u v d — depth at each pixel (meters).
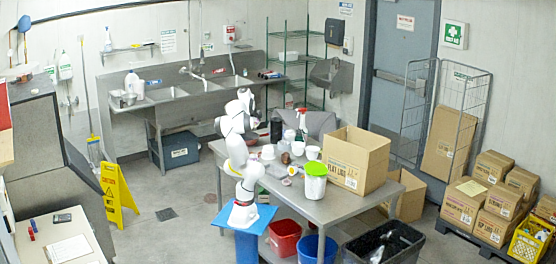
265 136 3.451
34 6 3.649
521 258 3.047
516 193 3.248
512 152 3.818
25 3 3.552
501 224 3.205
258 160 3.017
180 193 4.401
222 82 5.321
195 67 5.093
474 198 3.447
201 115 4.741
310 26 5.930
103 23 4.262
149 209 4.088
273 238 3.061
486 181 3.720
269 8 5.498
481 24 3.769
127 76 4.475
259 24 5.498
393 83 5.084
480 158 3.738
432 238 3.707
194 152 5.004
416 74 4.759
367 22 5.028
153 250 3.488
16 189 2.449
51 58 4.016
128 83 4.474
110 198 3.703
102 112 4.426
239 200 2.616
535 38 3.280
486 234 3.358
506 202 3.192
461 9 3.915
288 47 5.913
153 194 4.360
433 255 3.473
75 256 2.190
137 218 3.928
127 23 4.438
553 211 3.113
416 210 3.914
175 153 4.851
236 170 2.527
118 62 4.542
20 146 2.391
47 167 2.569
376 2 4.940
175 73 4.969
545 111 3.387
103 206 2.938
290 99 5.834
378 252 2.502
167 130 4.881
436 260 3.406
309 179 2.542
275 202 3.803
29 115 2.373
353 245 2.547
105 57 4.423
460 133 4.160
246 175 2.531
